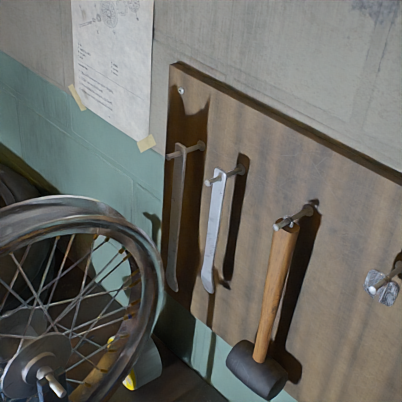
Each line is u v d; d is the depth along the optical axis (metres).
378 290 0.690
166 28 0.874
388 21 0.624
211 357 1.148
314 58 0.708
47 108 1.234
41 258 1.217
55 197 0.790
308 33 0.701
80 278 1.388
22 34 1.190
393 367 0.785
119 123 1.054
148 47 0.915
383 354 0.789
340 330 0.831
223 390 1.163
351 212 0.734
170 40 0.881
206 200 0.936
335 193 0.741
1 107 1.395
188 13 0.830
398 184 0.671
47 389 0.816
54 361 0.852
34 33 1.155
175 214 0.927
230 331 1.031
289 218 0.752
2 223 0.737
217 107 0.835
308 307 0.860
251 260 0.913
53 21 1.090
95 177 1.200
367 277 0.695
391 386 0.801
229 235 0.928
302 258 0.830
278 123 0.764
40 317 0.895
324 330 0.855
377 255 0.731
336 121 0.722
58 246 1.469
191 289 1.069
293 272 0.854
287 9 0.709
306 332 0.885
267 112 0.781
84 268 1.409
